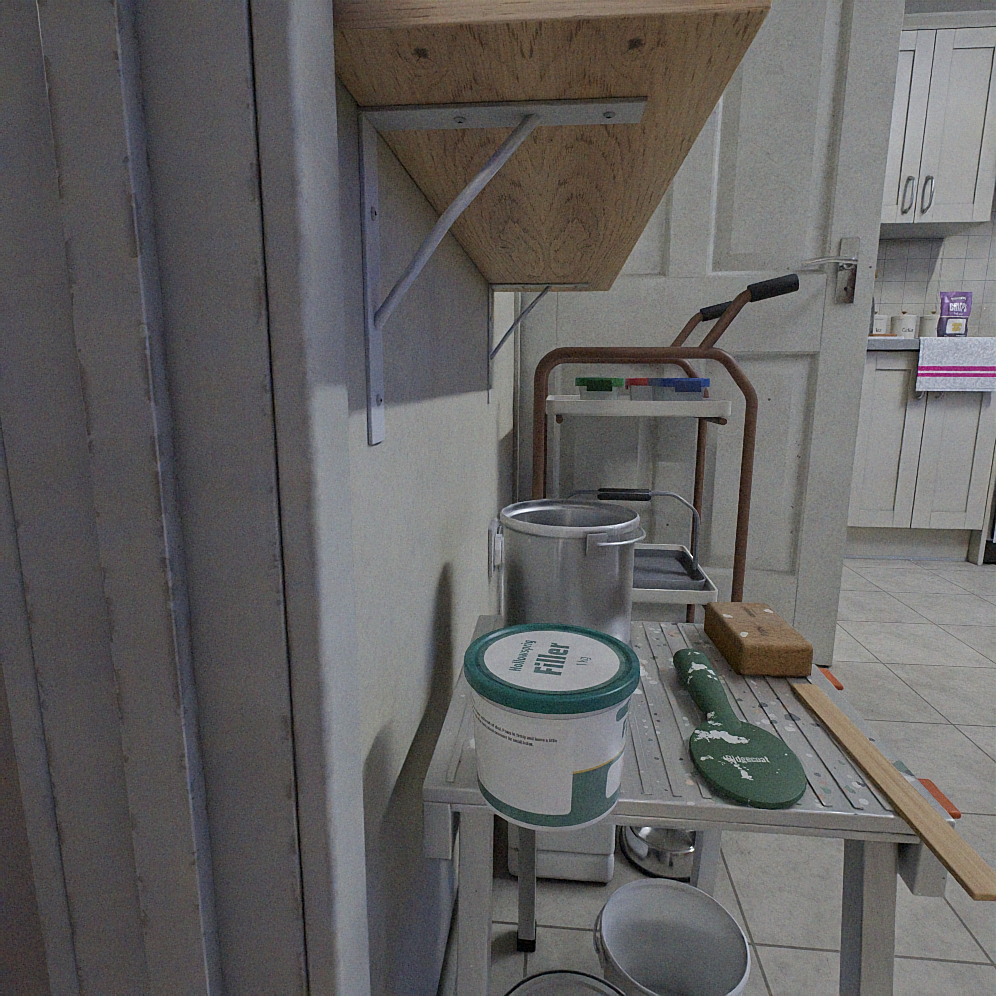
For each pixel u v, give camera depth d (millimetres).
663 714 511
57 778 294
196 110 234
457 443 728
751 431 1170
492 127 377
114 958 311
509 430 1520
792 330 1524
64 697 286
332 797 284
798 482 1594
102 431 248
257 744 281
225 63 230
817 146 1450
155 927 290
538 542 593
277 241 240
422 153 422
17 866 422
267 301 247
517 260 801
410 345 487
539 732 361
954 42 2476
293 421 252
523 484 1725
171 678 265
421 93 333
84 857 301
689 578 1403
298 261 241
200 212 241
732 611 649
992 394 2455
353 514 359
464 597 814
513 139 354
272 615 269
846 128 1427
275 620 269
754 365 1562
